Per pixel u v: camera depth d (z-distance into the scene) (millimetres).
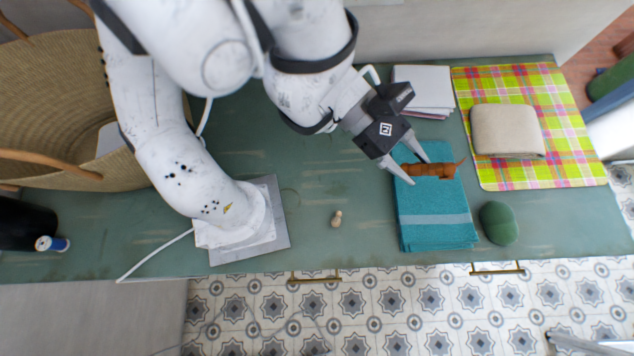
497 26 639
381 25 622
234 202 404
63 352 716
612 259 1387
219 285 1388
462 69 713
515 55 732
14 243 524
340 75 320
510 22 630
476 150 619
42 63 533
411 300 1344
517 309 1320
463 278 1373
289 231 582
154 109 335
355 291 1364
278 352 1281
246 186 529
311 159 638
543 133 644
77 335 758
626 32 1888
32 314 644
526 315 1310
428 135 653
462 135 650
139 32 192
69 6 546
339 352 1276
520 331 1288
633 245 556
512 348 1265
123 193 620
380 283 1374
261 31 196
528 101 675
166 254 572
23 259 575
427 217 565
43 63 533
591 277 1361
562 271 1373
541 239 565
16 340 609
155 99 328
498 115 626
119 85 298
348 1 559
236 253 559
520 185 602
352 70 390
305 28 230
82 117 640
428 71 673
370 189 610
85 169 416
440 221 561
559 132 644
